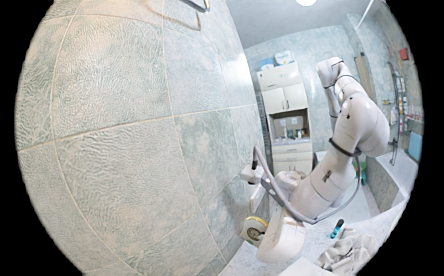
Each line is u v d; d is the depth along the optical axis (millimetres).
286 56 1387
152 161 172
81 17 57
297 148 1385
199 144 262
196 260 172
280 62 1465
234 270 211
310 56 1342
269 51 1682
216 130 316
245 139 446
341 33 909
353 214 234
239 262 246
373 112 68
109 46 121
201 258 185
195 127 259
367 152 84
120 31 132
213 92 328
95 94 110
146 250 108
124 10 127
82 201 67
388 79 415
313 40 1241
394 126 418
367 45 535
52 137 50
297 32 1346
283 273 108
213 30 381
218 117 330
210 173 274
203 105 289
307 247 208
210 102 312
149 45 183
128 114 151
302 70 1465
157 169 176
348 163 95
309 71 1407
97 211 80
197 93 278
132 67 158
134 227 114
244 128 451
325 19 871
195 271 154
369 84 722
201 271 166
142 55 173
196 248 187
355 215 218
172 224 168
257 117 589
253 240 215
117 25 124
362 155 1005
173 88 225
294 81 1286
